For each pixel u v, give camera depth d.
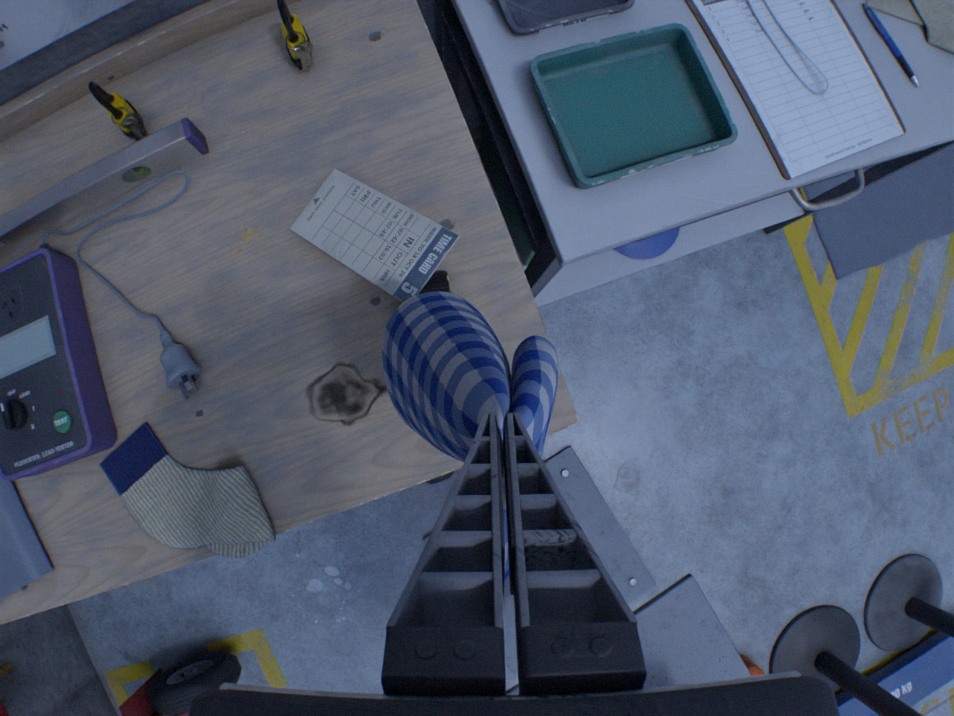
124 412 0.628
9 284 0.567
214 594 1.494
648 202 0.647
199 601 1.491
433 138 0.657
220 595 1.495
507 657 1.520
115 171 0.581
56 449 0.565
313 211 0.639
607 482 1.562
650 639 0.679
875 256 1.618
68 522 0.619
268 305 0.641
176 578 1.489
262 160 0.645
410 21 0.660
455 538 0.147
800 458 1.595
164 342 0.614
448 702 0.106
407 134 0.655
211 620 1.491
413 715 0.102
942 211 1.643
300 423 0.639
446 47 0.863
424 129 0.656
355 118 0.653
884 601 1.570
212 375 0.635
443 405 0.269
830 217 1.613
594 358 1.570
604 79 0.645
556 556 0.151
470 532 0.148
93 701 1.388
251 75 0.647
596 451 1.563
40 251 0.567
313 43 0.653
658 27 0.614
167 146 0.587
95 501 0.622
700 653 0.682
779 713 0.099
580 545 0.146
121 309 0.631
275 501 0.635
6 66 0.501
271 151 0.646
